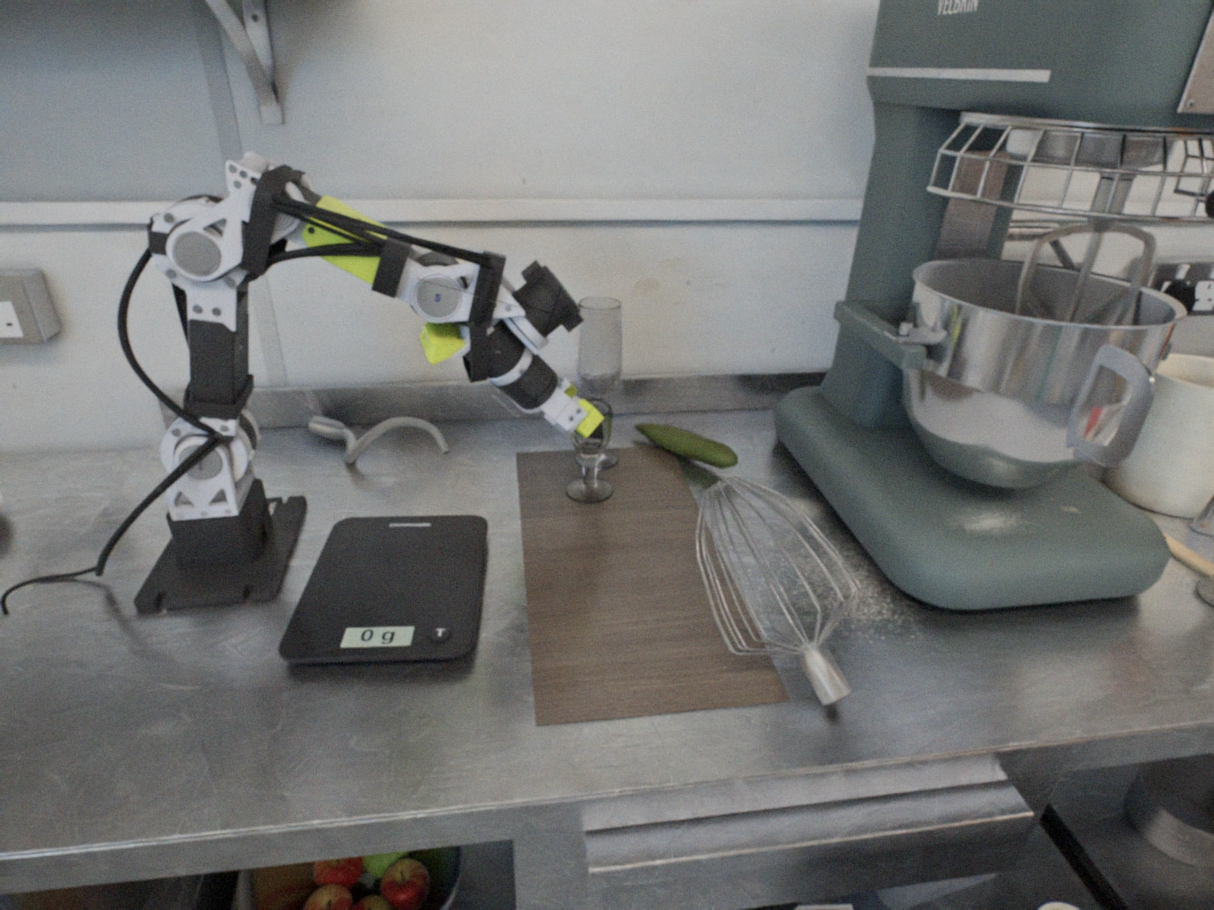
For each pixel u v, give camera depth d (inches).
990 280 31.74
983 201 23.37
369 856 43.77
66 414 39.01
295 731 22.24
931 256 32.22
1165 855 47.88
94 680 23.83
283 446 38.57
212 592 27.31
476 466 37.14
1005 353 24.97
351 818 19.74
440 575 28.08
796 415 37.49
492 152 35.80
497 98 34.69
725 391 43.31
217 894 44.99
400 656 24.26
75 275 35.76
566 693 23.79
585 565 29.91
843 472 32.43
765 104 36.51
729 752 21.93
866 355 35.36
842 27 35.30
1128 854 47.92
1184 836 46.59
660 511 33.67
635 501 34.39
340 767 21.14
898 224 32.13
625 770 21.29
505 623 26.78
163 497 33.85
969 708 23.64
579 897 23.39
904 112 30.57
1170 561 31.11
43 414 38.83
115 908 33.64
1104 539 27.71
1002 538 27.57
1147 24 18.77
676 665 25.02
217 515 27.73
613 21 33.82
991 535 27.74
